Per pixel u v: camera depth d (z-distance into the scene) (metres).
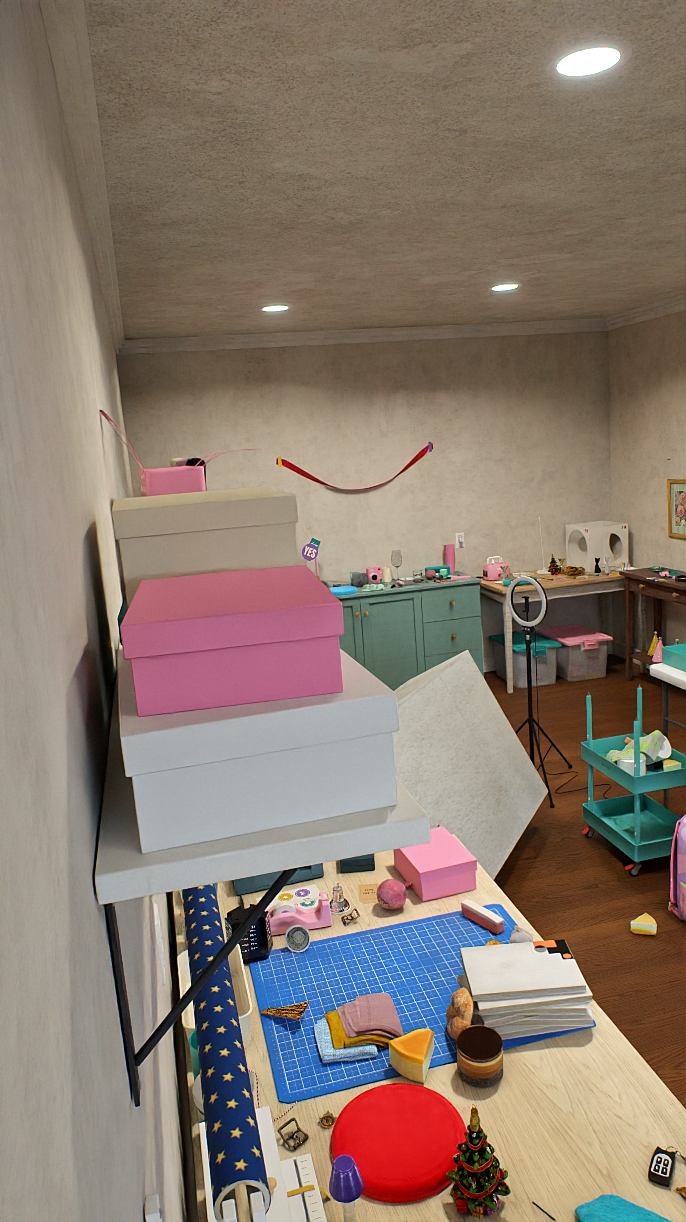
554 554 6.554
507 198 2.833
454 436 6.196
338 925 1.950
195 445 5.765
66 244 1.212
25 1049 0.303
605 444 6.498
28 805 0.367
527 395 6.278
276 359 5.797
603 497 6.571
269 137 2.112
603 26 1.657
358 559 6.181
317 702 0.615
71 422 0.891
